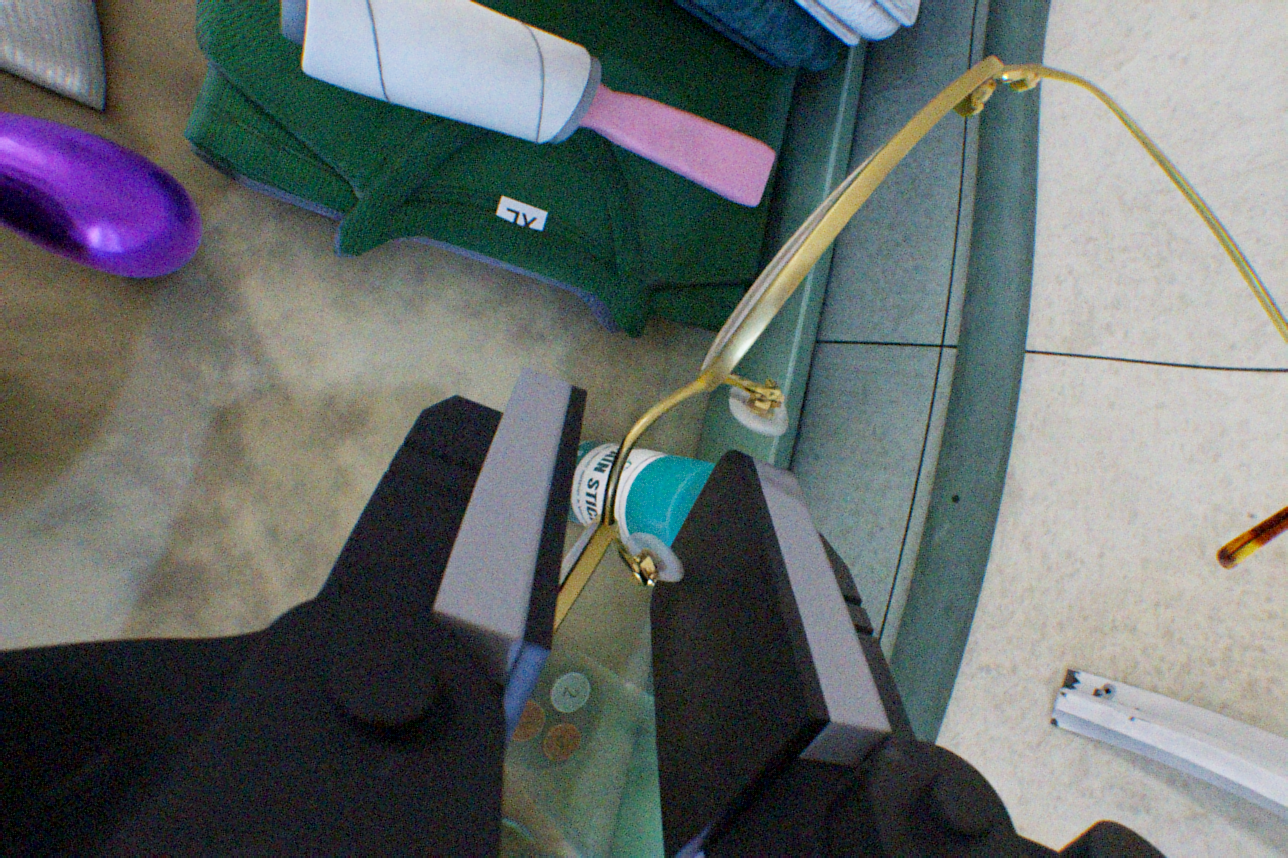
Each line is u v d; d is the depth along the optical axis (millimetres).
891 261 331
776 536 56
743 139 289
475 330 294
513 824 332
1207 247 208
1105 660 217
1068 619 234
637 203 308
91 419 192
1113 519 227
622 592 370
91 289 188
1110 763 205
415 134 230
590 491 294
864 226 348
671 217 320
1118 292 236
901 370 317
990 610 261
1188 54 224
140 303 195
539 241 279
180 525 212
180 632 216
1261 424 188
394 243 260
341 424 257
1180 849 184
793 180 370
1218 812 179
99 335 190
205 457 216
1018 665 246
